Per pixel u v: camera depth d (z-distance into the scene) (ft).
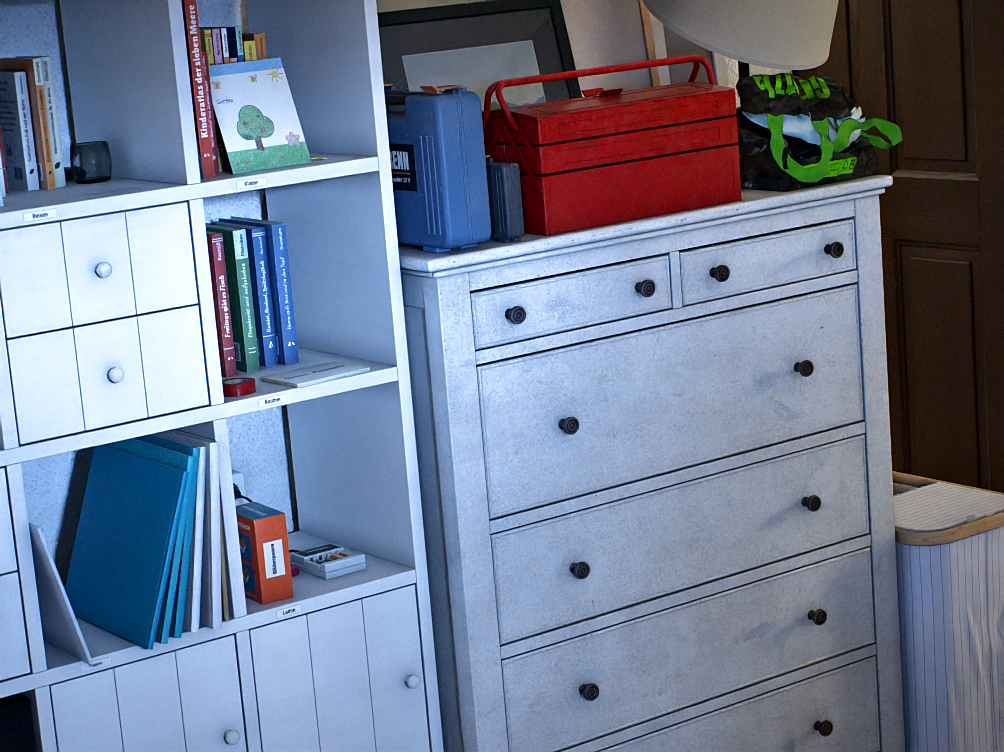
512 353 12.837
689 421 13.671
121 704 11.880
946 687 14.927
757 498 14.068
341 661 12.653
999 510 15.102
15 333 11.293
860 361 14.445
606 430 13.304
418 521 12.839
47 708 11.629
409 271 12.631
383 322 12.668
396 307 12.585
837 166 14.141
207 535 12.009
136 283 11.649
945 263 19.483
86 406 11.565
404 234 12.805
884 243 19.976
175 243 11.752
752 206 13.678
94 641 12.018
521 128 12.895
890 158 19.744
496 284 12.717
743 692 14.185
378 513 13.090
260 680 12.359
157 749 12.036
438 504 12.931
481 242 12.628
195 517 11.952
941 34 19.050
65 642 11.797
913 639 14.926
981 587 15.028
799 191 13.923
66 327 11.457
